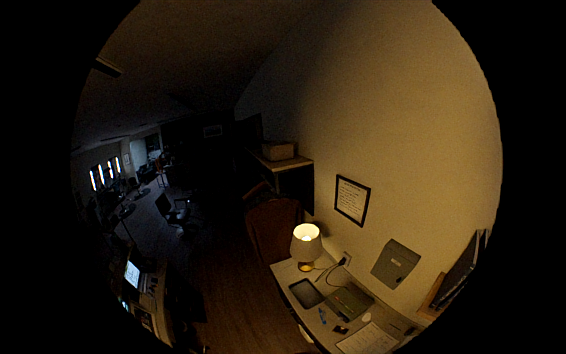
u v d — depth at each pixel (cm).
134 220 224.3
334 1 37.4
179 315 47.5
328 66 65.4
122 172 371.5
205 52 95.1
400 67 31.1
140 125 298.8
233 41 90.8
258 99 201.2
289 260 101.0
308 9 54.8
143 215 262.0
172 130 500.3
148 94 126.5
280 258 127.7
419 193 35.1
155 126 453.4
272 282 149.4
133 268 38.5
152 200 359.6
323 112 80.3
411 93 31.4
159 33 34.3
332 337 28.4
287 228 119.5
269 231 116.8
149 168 541.9
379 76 41.4
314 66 75.7
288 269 91.8
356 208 67.9
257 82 193.1
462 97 11.4
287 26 78.6
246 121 307.9
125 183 365.2
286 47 98.3
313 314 50.2
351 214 71.8
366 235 62.1
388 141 46.5
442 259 17.5
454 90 13.8
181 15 30.8
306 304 59.0
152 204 333.1
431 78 21.2
